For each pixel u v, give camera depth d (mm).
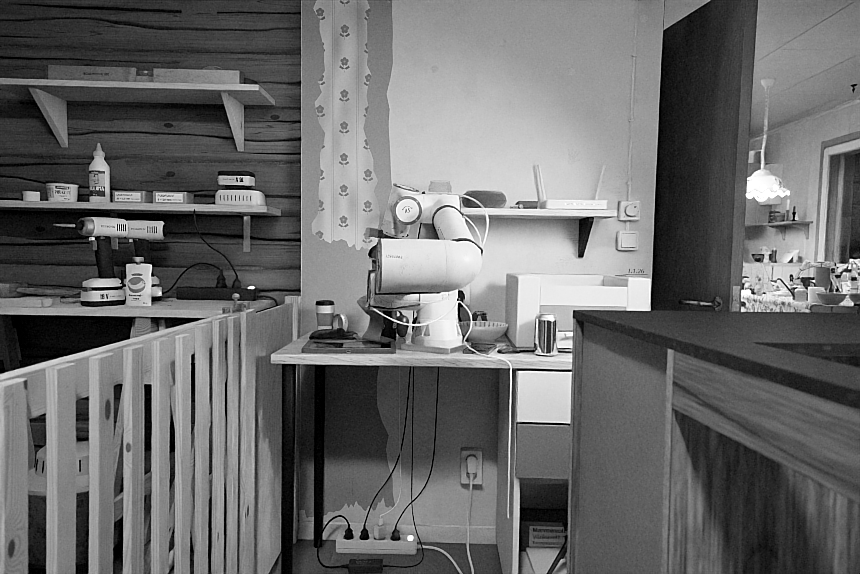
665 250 2312
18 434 755
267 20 2215
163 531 1152
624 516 955
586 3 2144
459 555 2159
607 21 2146
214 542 1433
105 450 947
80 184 2261
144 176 2255
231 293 2190
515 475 1703
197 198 2256
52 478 832
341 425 2245
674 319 1006
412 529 2248
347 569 2054
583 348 1142
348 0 2161
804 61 4749
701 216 2106
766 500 794
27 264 2297
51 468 832
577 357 1143
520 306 1796
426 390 2231
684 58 2213
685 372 743
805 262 4464
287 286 2266
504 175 2182
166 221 2263
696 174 2135
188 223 2263
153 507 1131
